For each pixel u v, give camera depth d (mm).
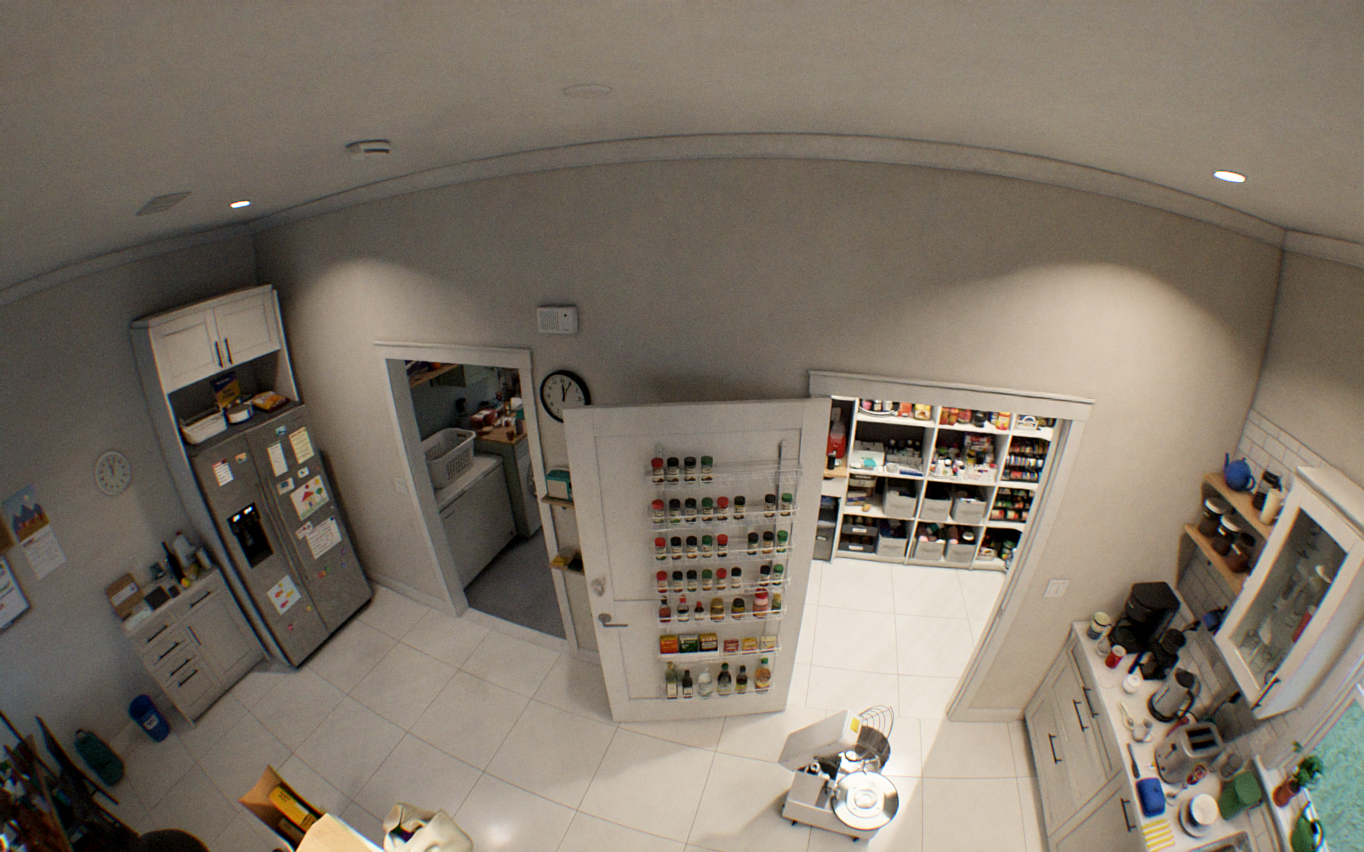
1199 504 1614
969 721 2404
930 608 3409
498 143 1590
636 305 2051
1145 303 1460
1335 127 241
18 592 767
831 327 1872
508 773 2168
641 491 2006
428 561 3151
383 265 2347
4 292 738
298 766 1829
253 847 1212
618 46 719
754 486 2044
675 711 2569
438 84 791
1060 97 716
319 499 2806
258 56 411
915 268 1706
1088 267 1499
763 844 1846
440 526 3111
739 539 2138
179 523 2159
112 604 1467
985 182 1519
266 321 2448
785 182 1722
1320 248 854
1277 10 148
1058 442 1796
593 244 2003
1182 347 1453
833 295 1827
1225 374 1405
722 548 2038
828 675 2906
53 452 1191
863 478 3958
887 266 1733
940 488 3937
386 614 3215
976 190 1539
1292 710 705
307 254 2499
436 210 2141
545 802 2030
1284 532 905
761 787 2172
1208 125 536
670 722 2597
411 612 3281
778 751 2390
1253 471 1331
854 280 1785
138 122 389
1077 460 1757
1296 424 1071
